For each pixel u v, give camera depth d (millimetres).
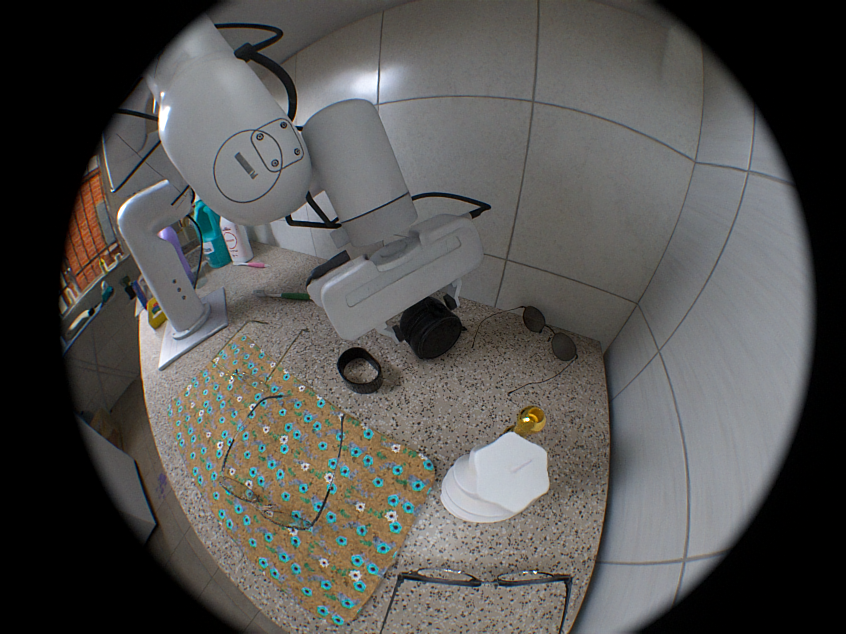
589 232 265
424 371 296
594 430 220
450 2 113
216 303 365
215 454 149
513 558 117
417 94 237
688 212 155
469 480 87
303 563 93
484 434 228
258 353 285
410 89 234
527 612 64
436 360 312
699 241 138
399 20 149
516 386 280
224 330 316
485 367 305
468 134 256
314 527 127
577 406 251
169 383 196
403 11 135
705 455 69
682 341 155
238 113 57
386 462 195
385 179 163
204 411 186
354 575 96
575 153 212
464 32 149
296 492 151
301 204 165
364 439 213
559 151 221
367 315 234
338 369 262
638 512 106
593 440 210
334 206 174
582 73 137
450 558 121
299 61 222
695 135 98
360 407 247
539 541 127
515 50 150
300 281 456
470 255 261
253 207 91
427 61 196
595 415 237
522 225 307
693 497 56
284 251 590
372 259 232
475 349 331
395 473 187
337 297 208
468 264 265
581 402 255
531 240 314
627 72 103
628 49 77
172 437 136
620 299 293
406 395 265
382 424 232
